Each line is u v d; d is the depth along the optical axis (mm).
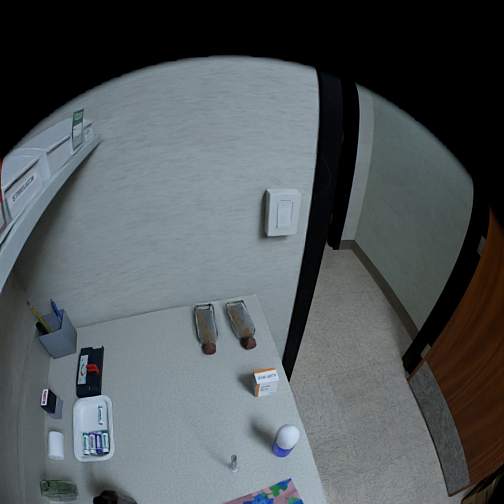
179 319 779
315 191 583
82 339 750
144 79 275
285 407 636
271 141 474
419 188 1284
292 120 429
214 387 667
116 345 736
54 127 281
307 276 806
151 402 647
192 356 714
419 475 1305
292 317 956
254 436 601
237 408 638
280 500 521
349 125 1405
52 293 663
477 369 997
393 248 1826
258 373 616
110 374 688
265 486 540
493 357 860
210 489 539
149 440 597
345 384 1670
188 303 818
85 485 531
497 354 825
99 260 632
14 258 155
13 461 437
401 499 1242
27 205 178
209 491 537
